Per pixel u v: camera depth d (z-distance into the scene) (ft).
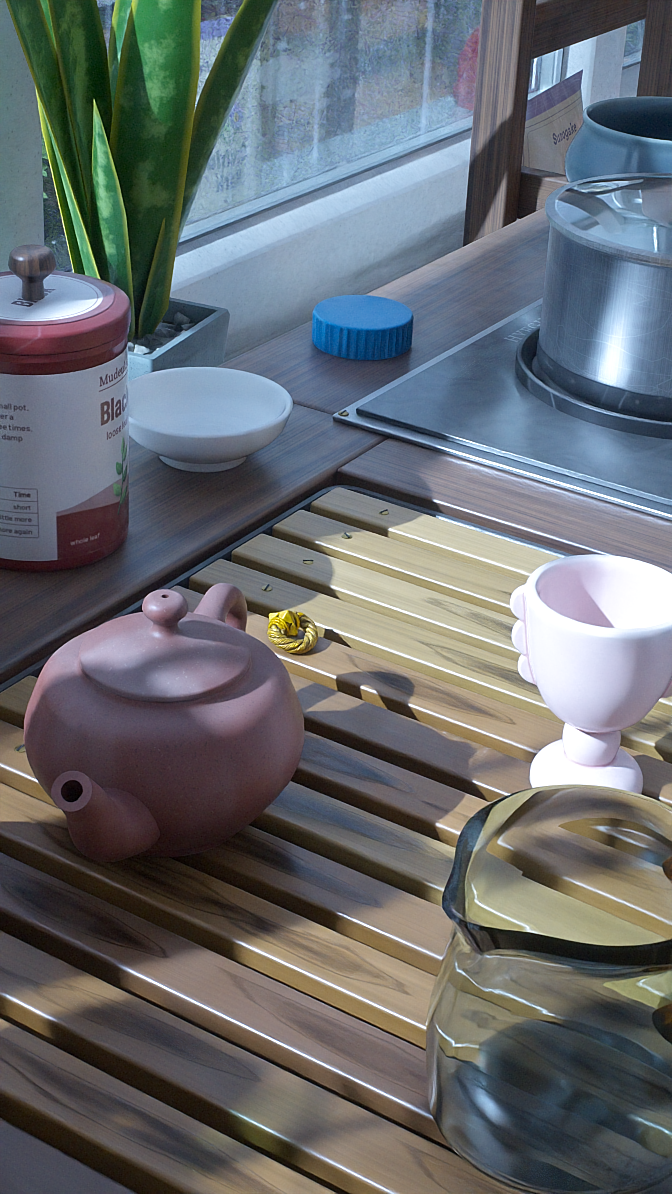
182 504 2.707
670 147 3.622
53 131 4.262
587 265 2.930
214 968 1.832
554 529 2.688
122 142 4.403
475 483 2.810
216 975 1.823
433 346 3.291
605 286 2.915
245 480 2.786
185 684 1.905
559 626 1.967
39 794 2.103
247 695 1.935
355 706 2.259
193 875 1.958
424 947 1.873
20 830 2.014
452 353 3.239
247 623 2.422
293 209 6.049
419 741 2.198
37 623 2.393
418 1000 1.804
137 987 1.827
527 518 2.715
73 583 2.488
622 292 2.899
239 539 2.667
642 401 2.952
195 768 1.882
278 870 1.972
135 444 2.880
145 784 1.879
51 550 2.493
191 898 1.921
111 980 1.845
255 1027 1.762
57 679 1.950
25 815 2.038
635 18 5.052
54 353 2.365
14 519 2.469
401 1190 1.593
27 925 1.886
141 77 4.294
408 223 6.542
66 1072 1.699
